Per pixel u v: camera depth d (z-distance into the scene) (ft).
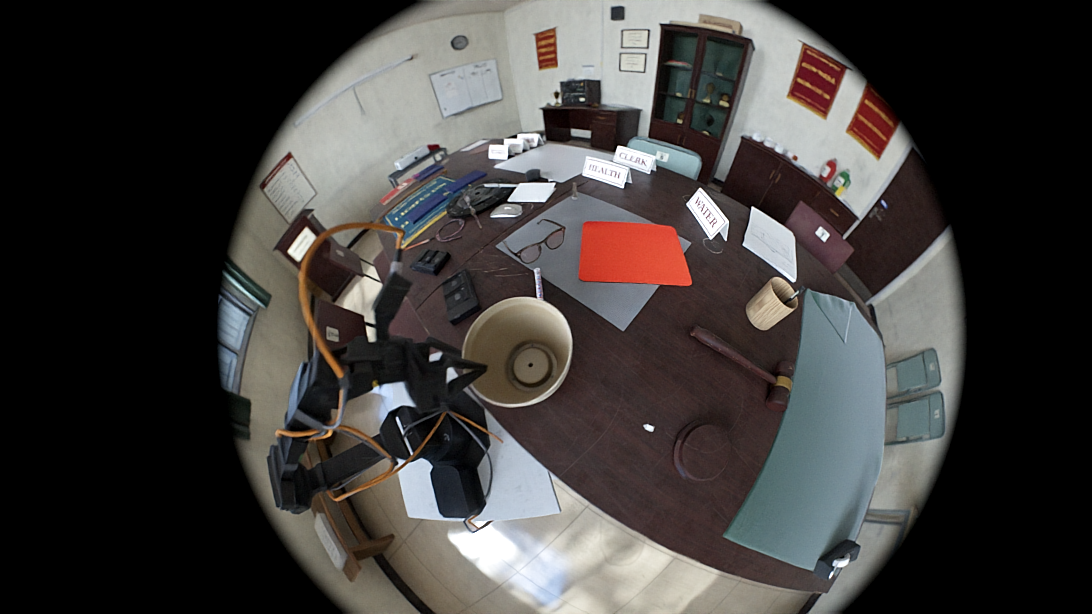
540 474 1.194
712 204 1.640
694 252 1.627
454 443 1.060
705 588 1.744
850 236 3.856
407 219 2.104
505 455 1.240
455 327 1.331
